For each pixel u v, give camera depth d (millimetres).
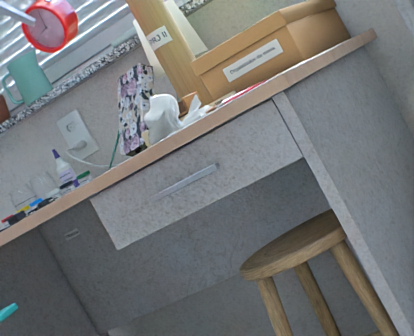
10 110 2573
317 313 1924
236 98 1523
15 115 2403
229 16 2143
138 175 1692
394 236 1657
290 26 1724
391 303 1547
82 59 2429
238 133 1585
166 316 2446
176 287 2324
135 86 2042
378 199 1669
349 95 1779
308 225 1855
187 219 2256
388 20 1989
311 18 1839
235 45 1757
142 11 1931
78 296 2464
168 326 2452
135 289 2378
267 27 1720
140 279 2363
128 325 2507
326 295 2232
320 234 1680
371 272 1547
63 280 2450
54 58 2523
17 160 2515
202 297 2382
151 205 1697
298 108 1546
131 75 2063
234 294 2340
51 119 2431
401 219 1724
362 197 1610
